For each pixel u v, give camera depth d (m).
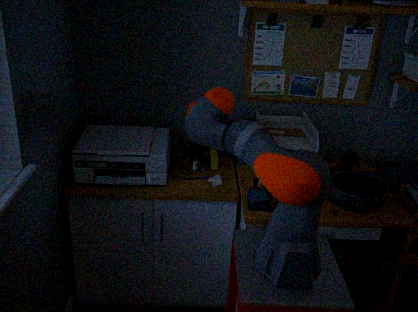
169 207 2.077
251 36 2.184
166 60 2.238
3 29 1.391
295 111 2.364
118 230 2.126
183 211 2.088
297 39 2.193
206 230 2.135
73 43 2.196
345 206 1.977
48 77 1.838
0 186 1.465
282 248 1.481
